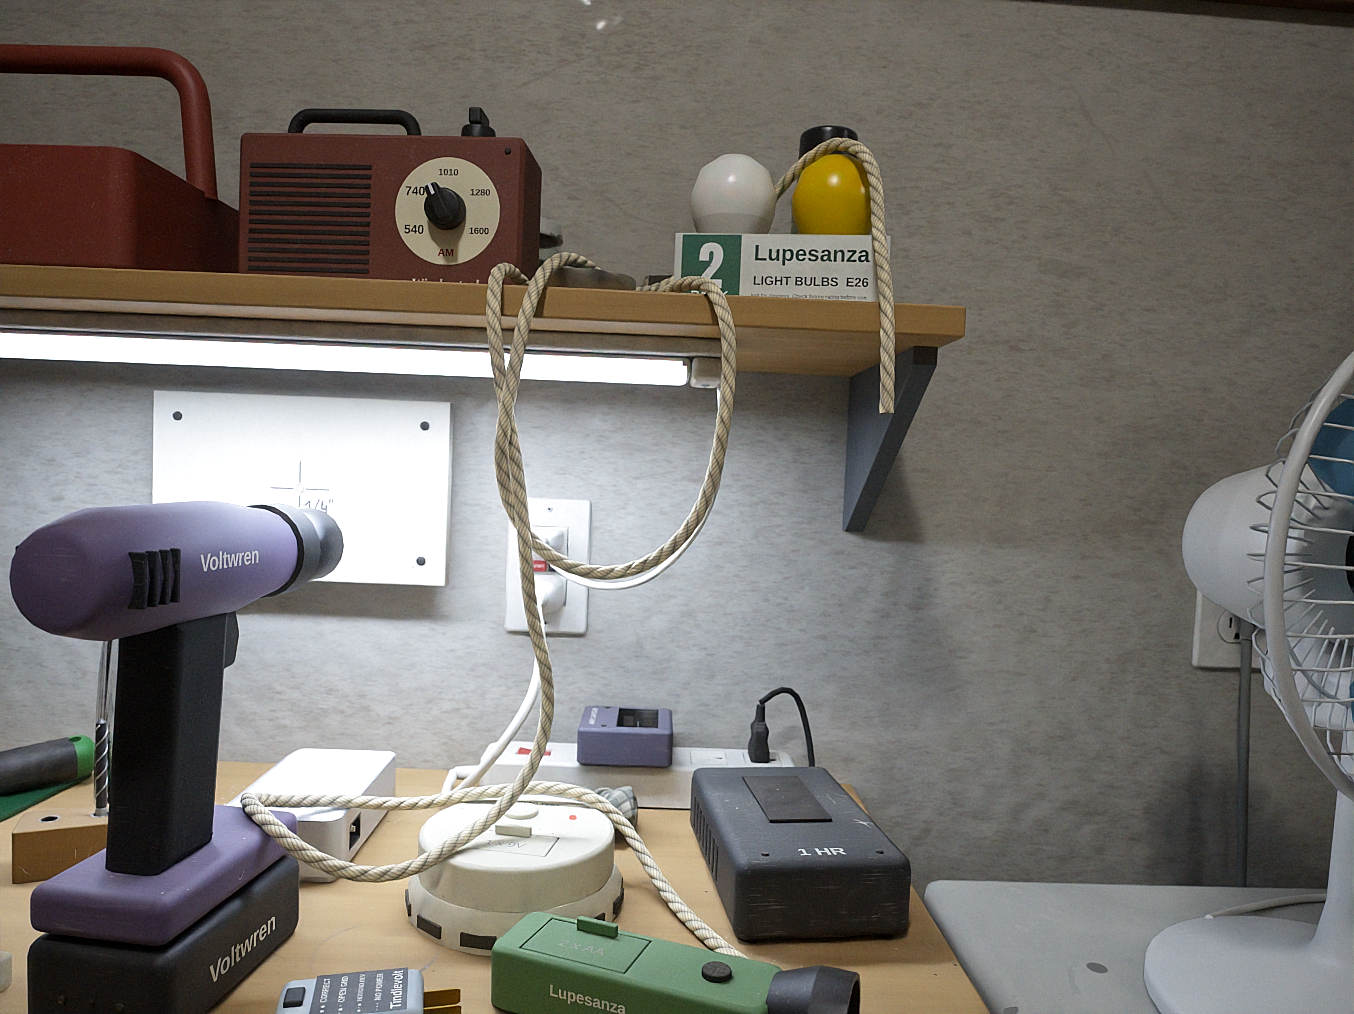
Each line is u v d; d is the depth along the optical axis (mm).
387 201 599
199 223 618
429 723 781
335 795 573
